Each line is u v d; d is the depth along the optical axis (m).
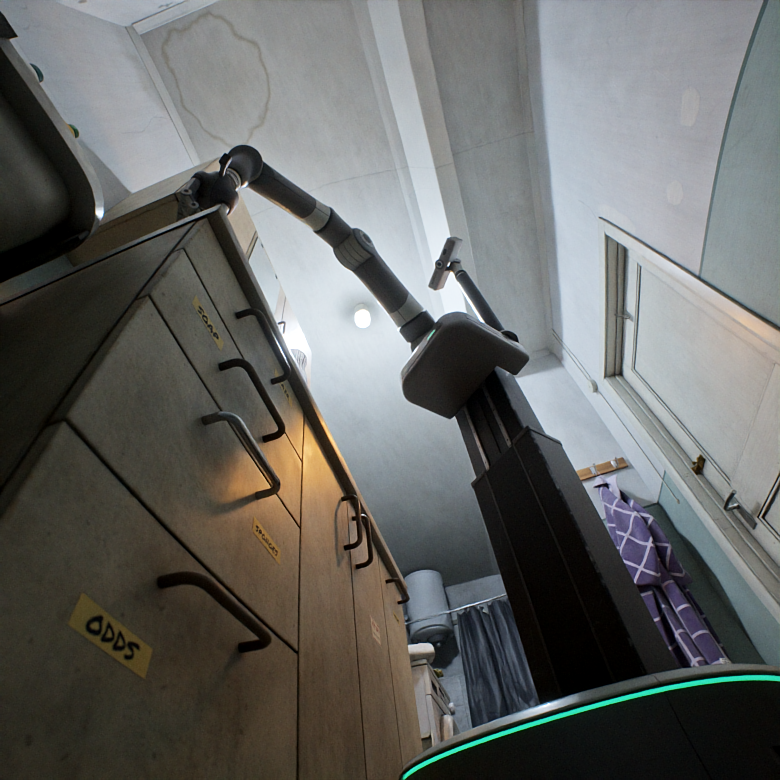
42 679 0.215
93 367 0.334
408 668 1.166
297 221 2.552
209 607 0.389
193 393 0.476
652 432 2.078
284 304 1.839
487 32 2.011
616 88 1.476
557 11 1.684
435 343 1.219
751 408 1.429
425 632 4.386
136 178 1.617
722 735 0.392
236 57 1.990
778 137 0.976
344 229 1.255
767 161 1.014
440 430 3.702
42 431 0.284
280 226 2.560
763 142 1.011
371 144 2.314
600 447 2.540
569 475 1.016
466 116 2.253
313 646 0.593
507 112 2.250
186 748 0.298
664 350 1.901
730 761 0.377
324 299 2.890
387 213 2.571
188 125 2.155
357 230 1.286
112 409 0.336
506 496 1.070
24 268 0.544
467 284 1.604
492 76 2.134
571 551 0.851
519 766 0.430
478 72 2.119
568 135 1.933
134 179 1.600
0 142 0.455
